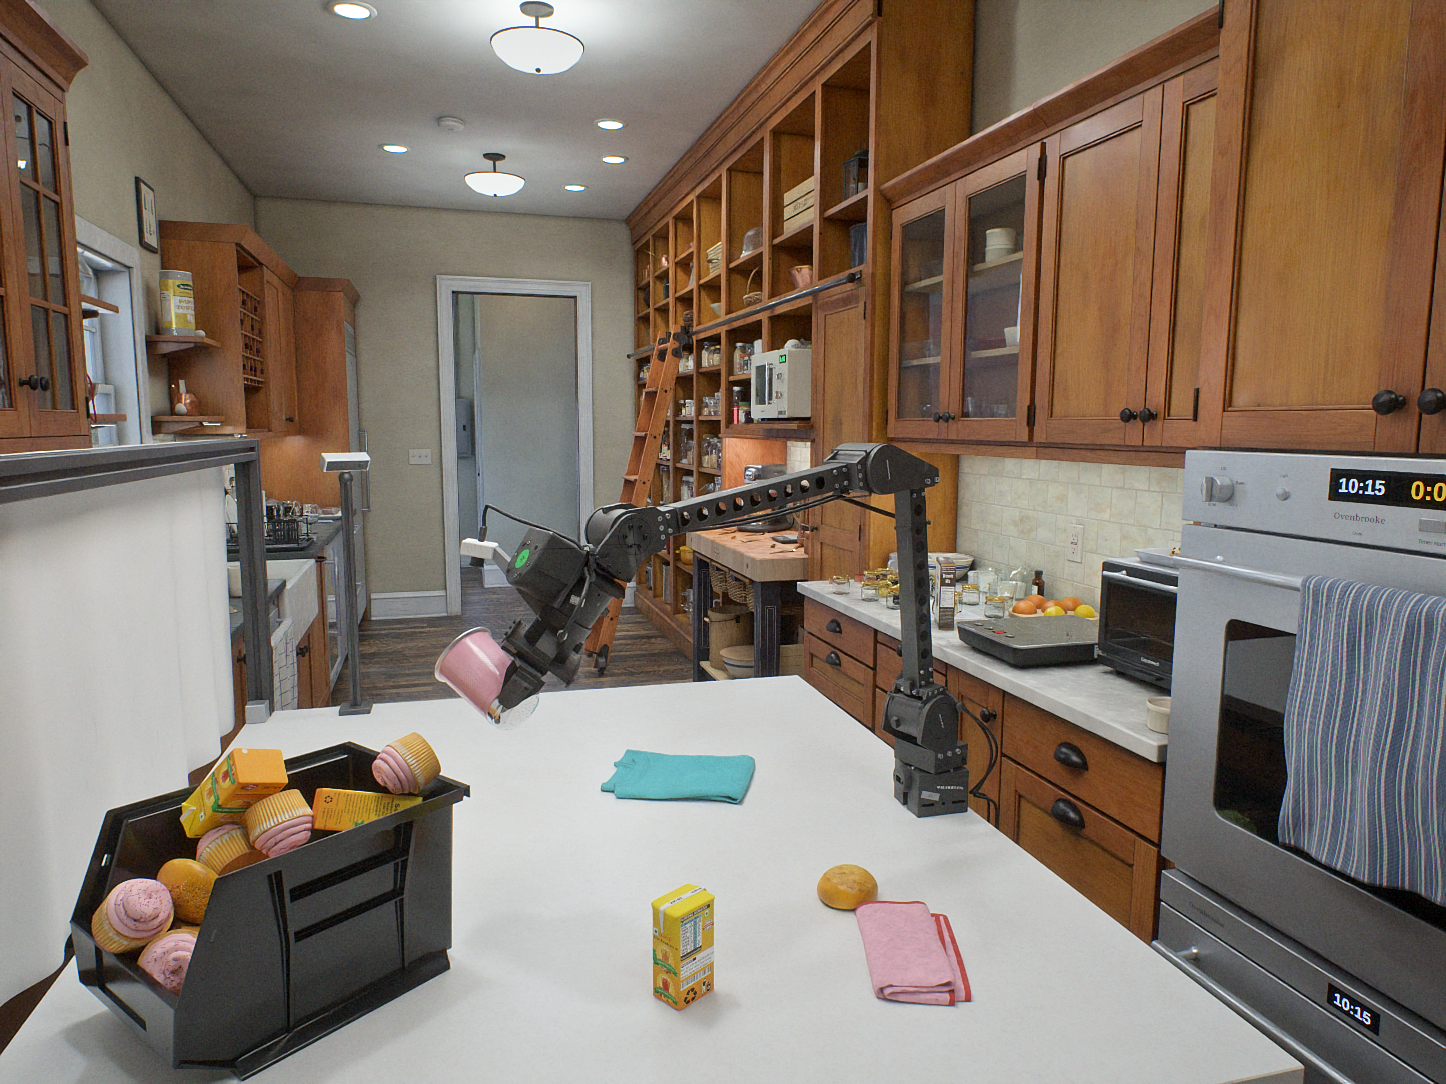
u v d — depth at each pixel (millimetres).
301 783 1091
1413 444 1245
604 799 1482
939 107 3332
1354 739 1247
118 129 3794
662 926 944
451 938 1044
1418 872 1169
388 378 6957
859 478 1267
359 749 1127
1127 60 2106
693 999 961
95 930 861
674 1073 858
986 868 1257
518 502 8530
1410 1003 1245
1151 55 2050
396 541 7109
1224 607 1523
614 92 4475
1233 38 1504
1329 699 1272
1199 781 1585
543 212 7039
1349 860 1247
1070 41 2849
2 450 1953
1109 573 2063
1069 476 2901
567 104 4646
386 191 6418
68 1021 929
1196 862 1597
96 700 1149
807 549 4093
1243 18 1484
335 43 3909
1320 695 1286
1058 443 2469
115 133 3757
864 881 1156
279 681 3044
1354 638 1236
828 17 3538
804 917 1130
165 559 1447
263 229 6609
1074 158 2356
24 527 992
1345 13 1329
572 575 1042
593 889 1196
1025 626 2367
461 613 7299
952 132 3357
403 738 1022
